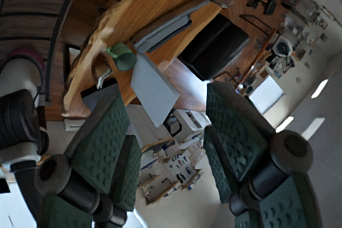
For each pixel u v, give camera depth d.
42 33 0.178
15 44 0.123
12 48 0.121
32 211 0.089
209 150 0.075
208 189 2.905
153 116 0.628
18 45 0.135
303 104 3.510
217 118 0.056
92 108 0.629
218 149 0.063
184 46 0.721
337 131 0.878
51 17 0.165
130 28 0.441
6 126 0.096
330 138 1.023
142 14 0.411
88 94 0.542
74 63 0.418
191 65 0.876
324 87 2.272
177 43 0.669
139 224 1.312
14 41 0.115
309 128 2.049
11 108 0.107
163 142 1.995
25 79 0.159
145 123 2.045
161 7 0.422
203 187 2.831
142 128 1.898
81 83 0.507
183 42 0.686
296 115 3.517
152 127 2.098
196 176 2.739
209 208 2.363
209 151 0.075
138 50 0.502
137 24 0.442
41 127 0.831
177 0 0.420
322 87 2.439
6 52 0.108
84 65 0.448
